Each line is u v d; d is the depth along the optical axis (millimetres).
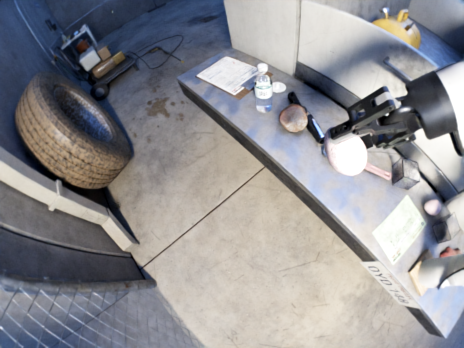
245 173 1253
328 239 1016
